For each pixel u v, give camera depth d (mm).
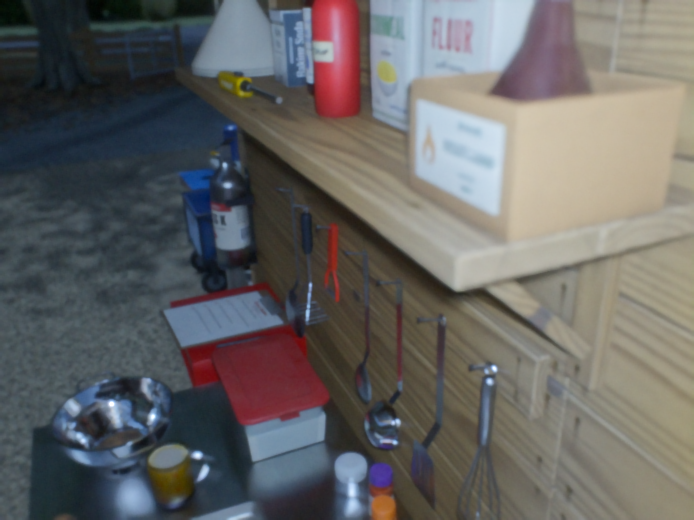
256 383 1324
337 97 783
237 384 1325
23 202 5725
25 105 10226
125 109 9854
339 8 742
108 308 3814
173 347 3382
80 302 3888
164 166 6710
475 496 942
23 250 4688
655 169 441
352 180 549
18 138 8158
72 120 9149
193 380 1674
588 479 690
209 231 3719
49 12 11343
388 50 701
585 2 569
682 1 481
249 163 1876
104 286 4094
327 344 1489
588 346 612
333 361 1470
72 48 11800
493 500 893
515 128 383
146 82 12226
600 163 418
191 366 1577
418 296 951
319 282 1457
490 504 896
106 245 4727
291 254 1634
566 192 415
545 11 436
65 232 4993
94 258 4508
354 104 795
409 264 959
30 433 2764
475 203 438
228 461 1283
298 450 1307
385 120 750
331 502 1175
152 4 31086
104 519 1153
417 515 1167
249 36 1156
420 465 1003
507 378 767
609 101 401
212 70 1158
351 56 769
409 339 1056
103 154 7257
